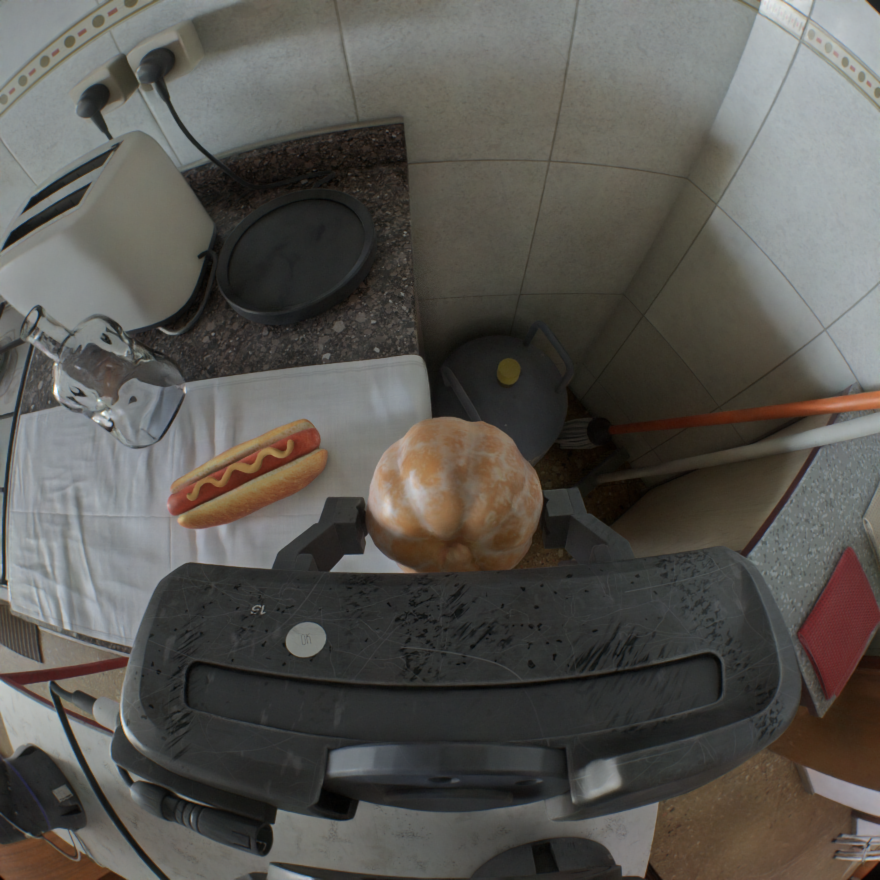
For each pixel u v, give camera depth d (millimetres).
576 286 813
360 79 366
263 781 70
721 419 629
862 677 394
